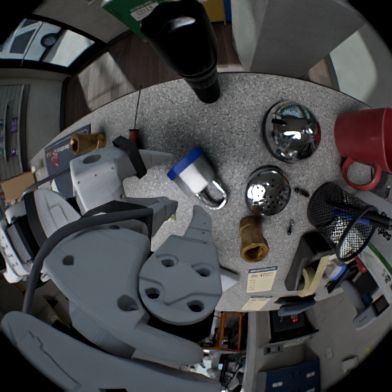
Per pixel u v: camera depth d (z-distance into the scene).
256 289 0.252
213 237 0.226
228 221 0.210
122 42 0.824
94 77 1.040
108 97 1.098
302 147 0.113
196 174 0.167
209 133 0.175
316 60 0.360
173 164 0.201
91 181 0.071
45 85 0.758
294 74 0.624
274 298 0.255
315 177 0.154
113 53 0.892
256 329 0.882
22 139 0.688
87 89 1.111
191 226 0.072
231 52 0.738
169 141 0.191
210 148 0.181
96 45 0.745
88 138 0.177
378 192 0.106
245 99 0.148
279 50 0.376
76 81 1.098
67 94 1.200
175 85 0.161
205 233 0.067
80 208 0.077
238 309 0.301
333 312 0.390
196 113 0.170
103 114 0.201
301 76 0.652
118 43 0.832
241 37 0.445
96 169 0.071
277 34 0.256
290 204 0.177
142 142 0.201
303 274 0.174
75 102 1.211
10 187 0.261
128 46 0.843
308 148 0.111
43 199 0.055
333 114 0.114
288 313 0.201
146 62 0.901
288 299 0.239
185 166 0.164
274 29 0.228
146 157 0.108
